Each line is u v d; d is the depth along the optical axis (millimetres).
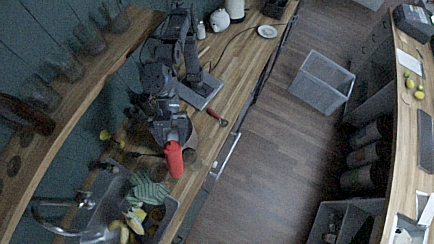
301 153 1815
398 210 758
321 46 2377
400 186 802
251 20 1181
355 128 1935
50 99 432
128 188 823
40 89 432
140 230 763
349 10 2816
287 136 1875
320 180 1723
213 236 1535
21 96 383
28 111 420
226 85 975
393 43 1232
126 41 506
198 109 913
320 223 1493
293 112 1975
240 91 964
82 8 435
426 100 1018
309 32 2474
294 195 1672
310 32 2476
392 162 869
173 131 873
